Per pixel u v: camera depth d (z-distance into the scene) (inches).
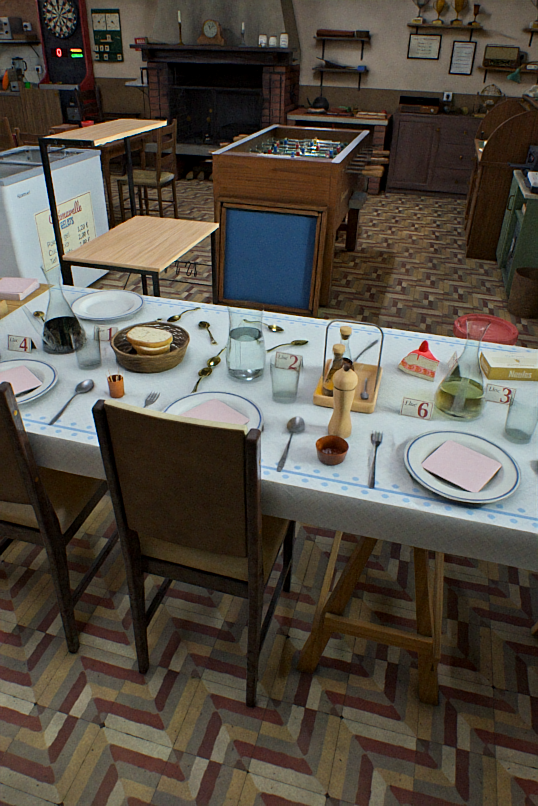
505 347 66.67
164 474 45.56
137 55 271.29
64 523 57.68
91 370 60.01
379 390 57.92
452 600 72.03
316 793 52.98
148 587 72.77
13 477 51.87
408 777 54.30
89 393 56.23
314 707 60.07
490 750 56.50
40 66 284.46
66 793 52.35
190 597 71.64
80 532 80.42
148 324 64.44
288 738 57.26
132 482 47.42
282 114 242.77
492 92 240.72
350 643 66.65
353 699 60.87
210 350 64.32
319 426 52.40
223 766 54.84
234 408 53.77
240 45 229.74
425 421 53.45
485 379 60.28
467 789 53.40
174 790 52.89
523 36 227.37
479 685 62.40
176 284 159.60
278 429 51.86
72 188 139.03
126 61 274.07
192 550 54.44
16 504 58.84
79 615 68.93
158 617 69.05
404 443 50.50
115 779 53.54
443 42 236.04
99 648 65.28
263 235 137.82
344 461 48.19
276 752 56.08
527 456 49.28
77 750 55.68
